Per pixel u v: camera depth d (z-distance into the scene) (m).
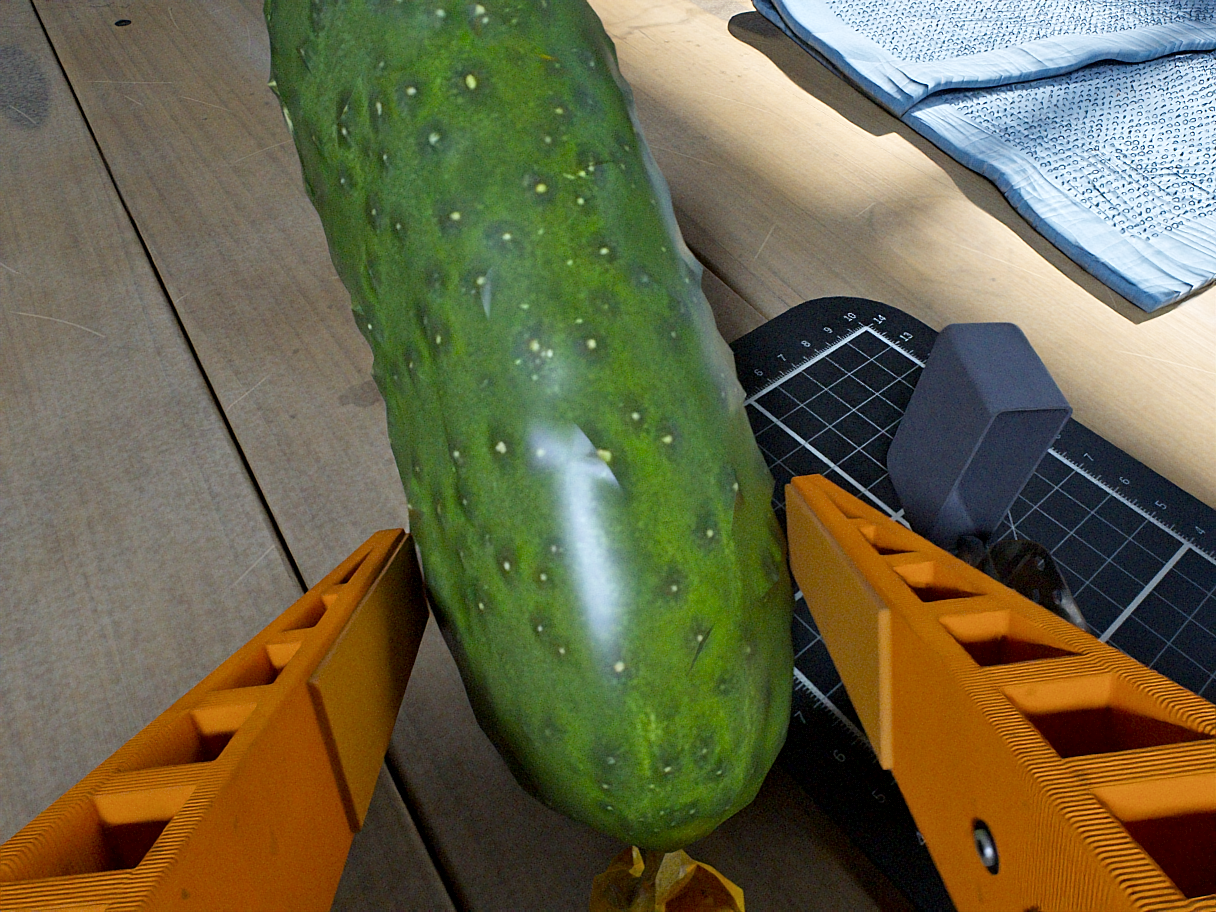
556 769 0.093
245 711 0.070
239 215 0.277
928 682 0.065
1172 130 0.328
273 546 0.191
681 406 0.092
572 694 0.089
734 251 0.272
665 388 0.092
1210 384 0.236
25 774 0.155
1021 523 0.197
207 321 0.241
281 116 0.322
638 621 0.087
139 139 0.308
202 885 0.053
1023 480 0.136
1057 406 0.122
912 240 0.279
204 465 0.206
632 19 0.393
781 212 0.288
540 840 0.150
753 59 0.368
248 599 0.181
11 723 0.162
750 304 0.257
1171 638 0.178
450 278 0.094
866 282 0.263
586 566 0.087
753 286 0.260
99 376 0.225
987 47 0.361
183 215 0.276
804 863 0.149
